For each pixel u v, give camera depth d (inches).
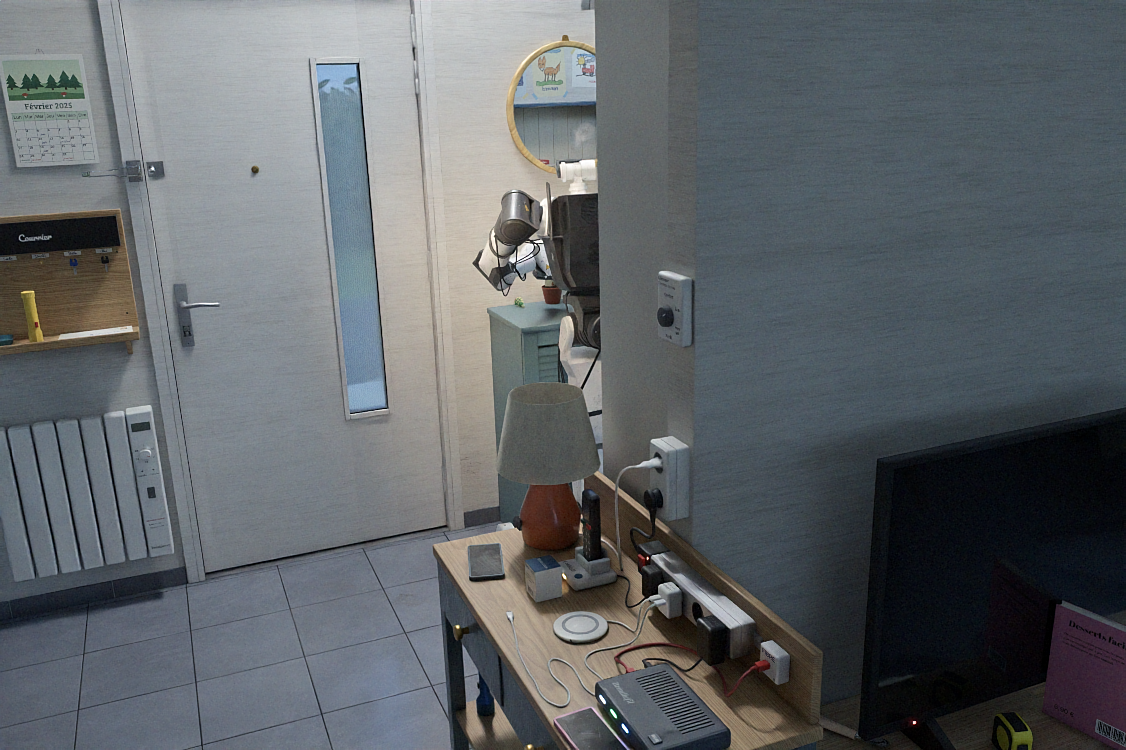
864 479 76.93
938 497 68.78
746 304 68.39
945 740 73.47
